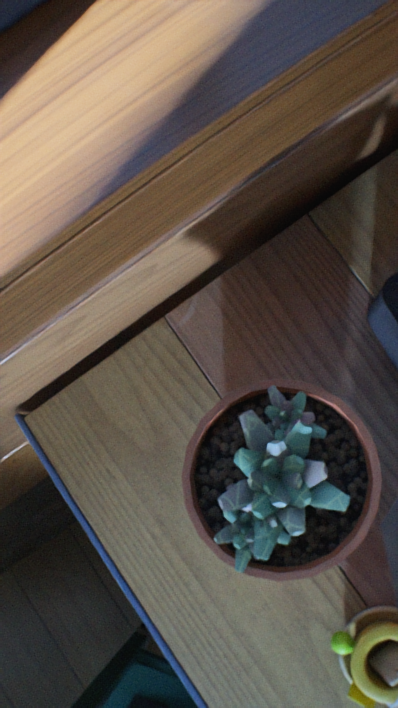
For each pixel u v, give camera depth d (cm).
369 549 47.6
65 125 32.6
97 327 48.8
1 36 34.0
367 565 47.5
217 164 35.5
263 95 32.1
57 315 42.2
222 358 51.3
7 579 156.9
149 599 49.3
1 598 156.4
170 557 49.5
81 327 46.8
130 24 33.0
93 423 51.9
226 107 31.6
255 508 37.1
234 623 48.1
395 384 49.1
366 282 50.6
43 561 156.3
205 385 51.1
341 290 50.8
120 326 51.9
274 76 31.5
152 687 127.4
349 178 54.9
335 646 43.6
